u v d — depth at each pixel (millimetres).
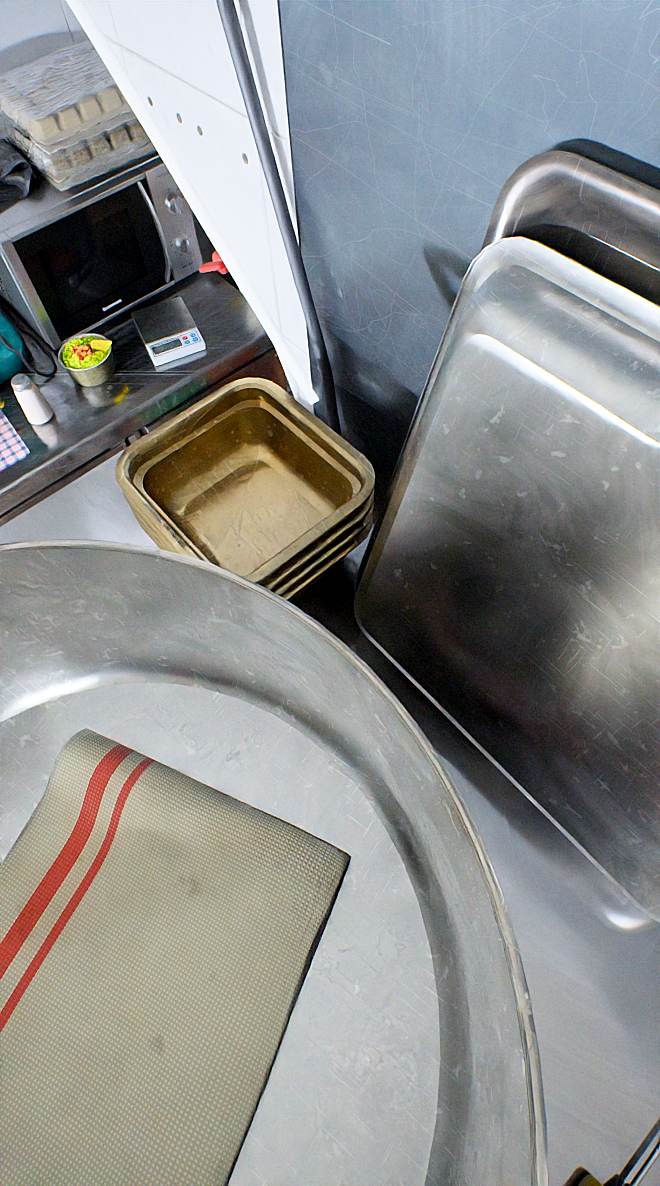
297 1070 343
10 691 448
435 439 382
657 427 287
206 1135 326
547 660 383
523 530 360
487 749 455
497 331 326
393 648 491
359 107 403
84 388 1467
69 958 369
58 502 656
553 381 313
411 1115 331
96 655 442
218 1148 324
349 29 374
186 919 374
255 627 346
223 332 1535
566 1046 408
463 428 363
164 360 1483
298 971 358
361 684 292
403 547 439
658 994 418
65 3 1474
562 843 467
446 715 478
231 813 393
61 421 1419
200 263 1629
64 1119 333
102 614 391
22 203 1351
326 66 404
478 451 362
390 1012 353
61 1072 343
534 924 442
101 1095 337
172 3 486
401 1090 336
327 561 525
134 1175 319
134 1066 342
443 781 254
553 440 325
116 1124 330
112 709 452
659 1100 392
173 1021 351
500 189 359
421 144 383
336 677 320
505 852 466
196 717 445
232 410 567
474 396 350
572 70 293
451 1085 332
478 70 328
